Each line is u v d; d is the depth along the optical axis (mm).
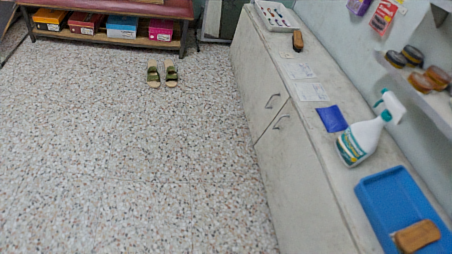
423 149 436
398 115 375
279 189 677
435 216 299
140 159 934
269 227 677
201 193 814
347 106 696
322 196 465
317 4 1137
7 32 1589
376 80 681
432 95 395
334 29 978
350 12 874
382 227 303
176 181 856
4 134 881
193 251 598
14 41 1513
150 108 1214
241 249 605
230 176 892
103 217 673
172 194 801
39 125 982
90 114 1113
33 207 639
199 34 1933
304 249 452
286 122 747
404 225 319
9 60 1333
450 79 388
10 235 527
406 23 579
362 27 793
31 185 714
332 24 997
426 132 442
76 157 882
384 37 672
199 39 1869
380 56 538
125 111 1171
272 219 658
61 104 1130
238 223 698
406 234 279
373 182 429
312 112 674
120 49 1637
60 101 1146
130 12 1382
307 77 834
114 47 1648
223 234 658
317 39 1110
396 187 406
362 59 772
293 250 492
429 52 482
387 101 415
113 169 868
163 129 1102
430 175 392
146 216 704
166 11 1400
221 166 937
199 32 1960
